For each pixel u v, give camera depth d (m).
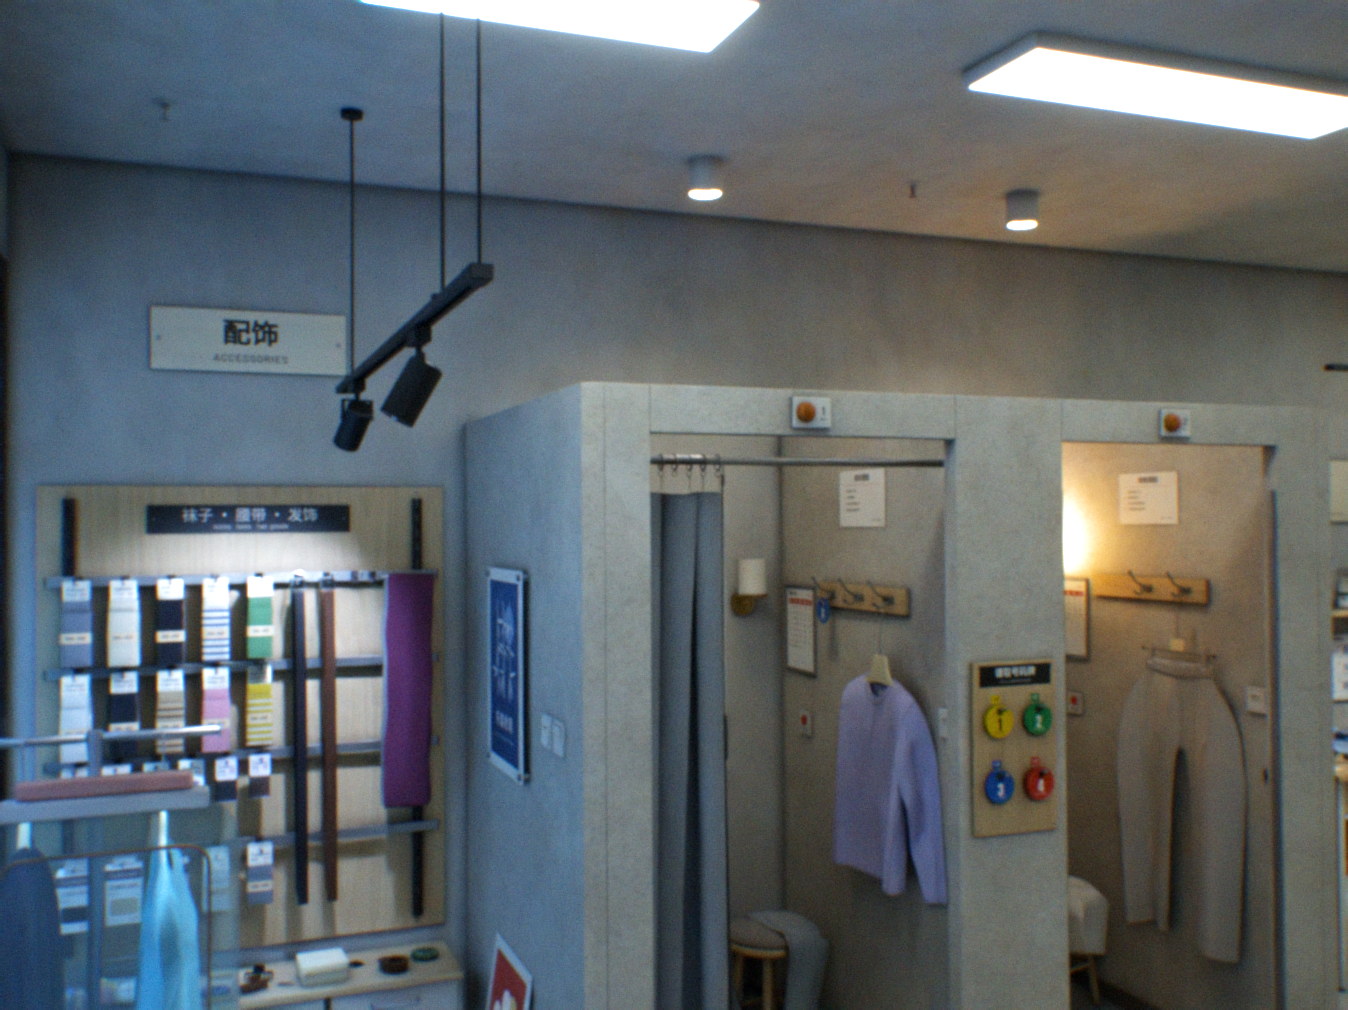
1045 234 5.035
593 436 3.077
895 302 4.978
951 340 5.072
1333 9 2.828
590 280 4.509
